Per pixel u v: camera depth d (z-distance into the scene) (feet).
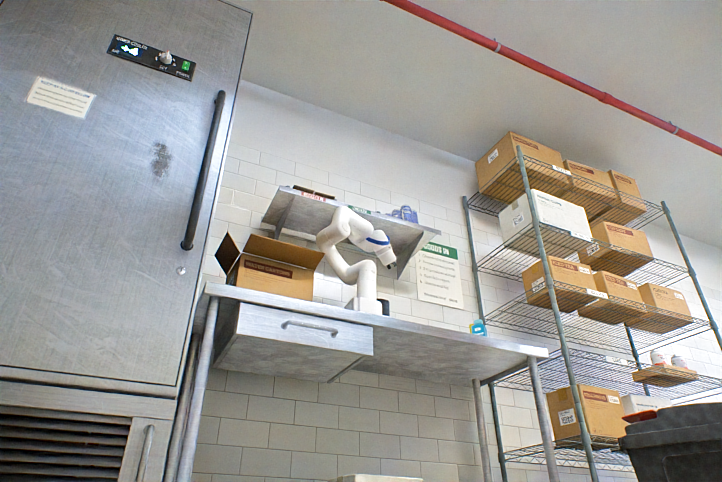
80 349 3.562
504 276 9.834
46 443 3.242
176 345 3.867
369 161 9.780
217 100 5.053
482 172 10.140
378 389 7.384
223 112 5.267
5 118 4.177
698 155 11.114
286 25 8.397
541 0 8.001
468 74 9.247
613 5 8.070
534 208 8.267
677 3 8.037
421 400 7.611
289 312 5.520
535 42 8.662
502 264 9.985
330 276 8.016
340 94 9.663
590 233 8.849
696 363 11.191
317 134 9.517
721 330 12.335
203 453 5.943
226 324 5.891
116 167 4.401
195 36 5.650
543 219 8.367
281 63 9.053
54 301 3.643
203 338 5.072
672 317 8.831
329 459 6.558
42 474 3.406
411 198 9.779
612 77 9.295
